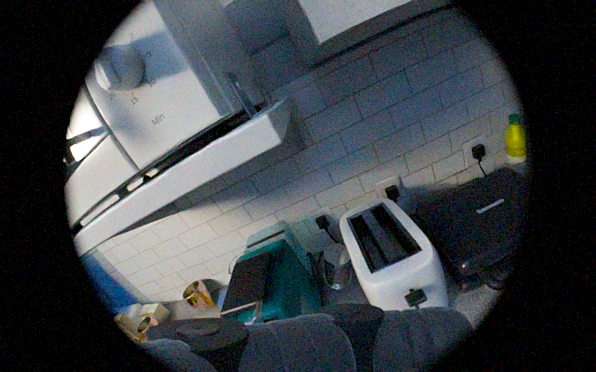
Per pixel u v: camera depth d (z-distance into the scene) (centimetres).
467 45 47.1
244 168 61.4
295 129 51.7
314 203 66.5
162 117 17.4
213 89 17.9
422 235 37.8
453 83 51.5
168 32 14.7
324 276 59.2
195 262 77.3
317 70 50.8
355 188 64.3
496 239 34.9
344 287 55.3
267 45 49.7
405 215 44.3
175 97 16.8
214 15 30.7
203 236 71.9
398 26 47.2
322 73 51.1
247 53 45.1
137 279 82.9
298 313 37.4
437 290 34.2
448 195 51.2
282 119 19.9
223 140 15.3
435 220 47.1
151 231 71.3
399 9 22.0
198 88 16.5
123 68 13.7
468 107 54.0
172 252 75.3
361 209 53.4
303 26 25.6
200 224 69.7
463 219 43.1
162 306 79.7
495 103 53.1
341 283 55.0
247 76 33.8
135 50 14.7
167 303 88.9
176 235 71.8
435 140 58.1
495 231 36.3
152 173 61.9
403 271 33.7
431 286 33.5
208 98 16.9
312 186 64.0
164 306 88.0
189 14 19.7
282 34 48.3
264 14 46.3
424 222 49.7
